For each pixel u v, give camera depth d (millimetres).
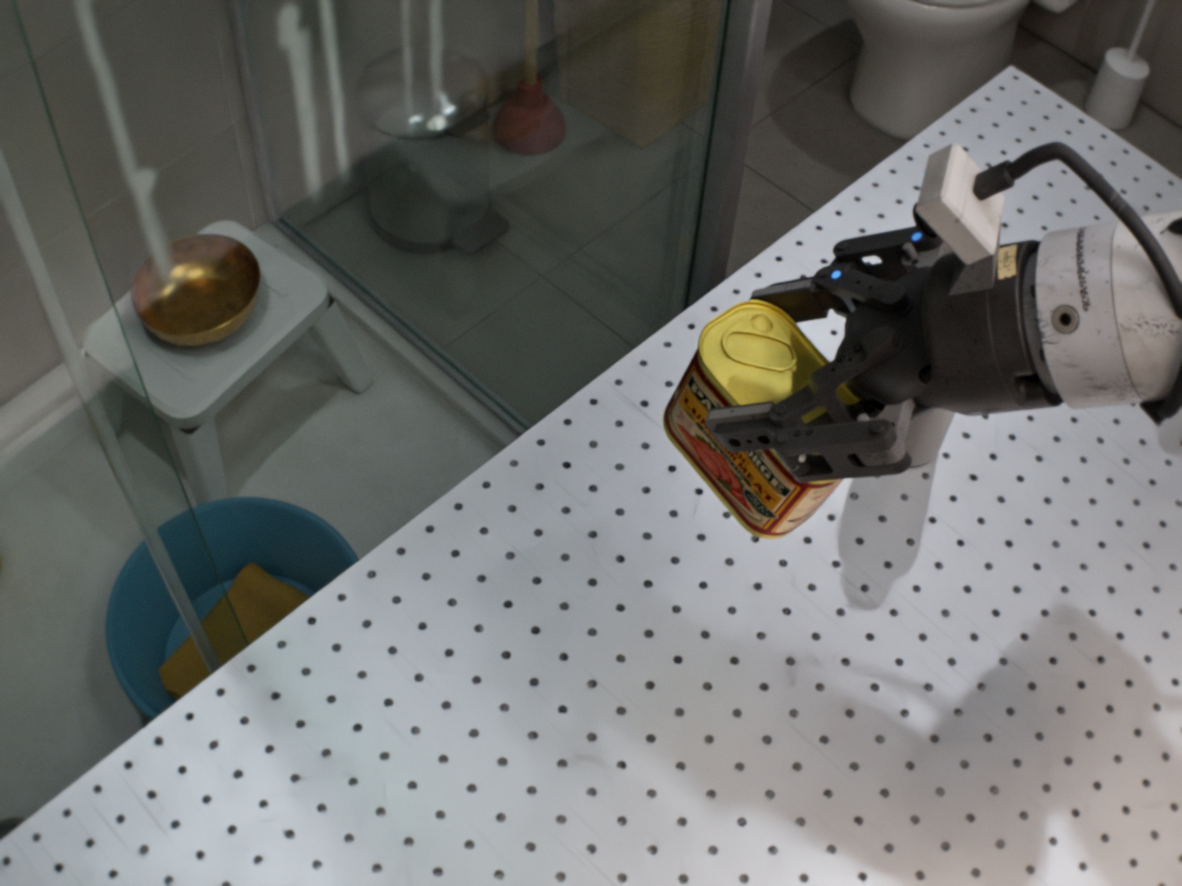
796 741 808
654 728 810
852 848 769
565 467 924
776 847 769
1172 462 941
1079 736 814
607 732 807
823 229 1055
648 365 968
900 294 601
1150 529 906
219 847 751
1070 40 2574
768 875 758
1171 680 838
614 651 839
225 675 815
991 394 559
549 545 880
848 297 635
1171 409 511
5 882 725
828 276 651
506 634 842
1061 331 522
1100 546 904
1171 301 488
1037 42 2619
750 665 837
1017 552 892
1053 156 493
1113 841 773
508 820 772
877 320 611
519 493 902
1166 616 866
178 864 742
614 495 905
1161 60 2432
